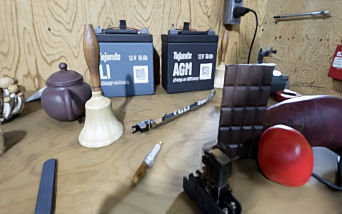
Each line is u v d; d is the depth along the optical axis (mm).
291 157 171
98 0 485
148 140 283
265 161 191
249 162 239
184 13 562
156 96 476
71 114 287
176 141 282
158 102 436
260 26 656
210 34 489
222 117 217
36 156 243
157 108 402
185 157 246
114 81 449
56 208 172
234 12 551
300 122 222
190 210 173
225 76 202
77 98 315
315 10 2274
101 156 245
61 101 300
